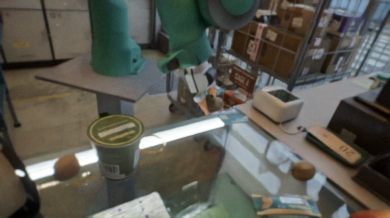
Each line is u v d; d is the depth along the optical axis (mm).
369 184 517
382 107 628
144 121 2163
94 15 695
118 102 841
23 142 1738
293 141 646
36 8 2450
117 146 385
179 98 2161
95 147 397
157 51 3883
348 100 673
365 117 628
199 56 502
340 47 1231
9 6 2329
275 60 1200
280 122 699
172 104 2280
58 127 1933
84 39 2849
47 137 1816
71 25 2700
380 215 334
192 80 543
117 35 727
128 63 785
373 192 511
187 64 505
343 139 662
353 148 641
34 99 2228
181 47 494
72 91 2446
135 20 3561
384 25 1296
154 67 891
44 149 1706
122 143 393
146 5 3534
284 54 1148
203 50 502
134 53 825
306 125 728
